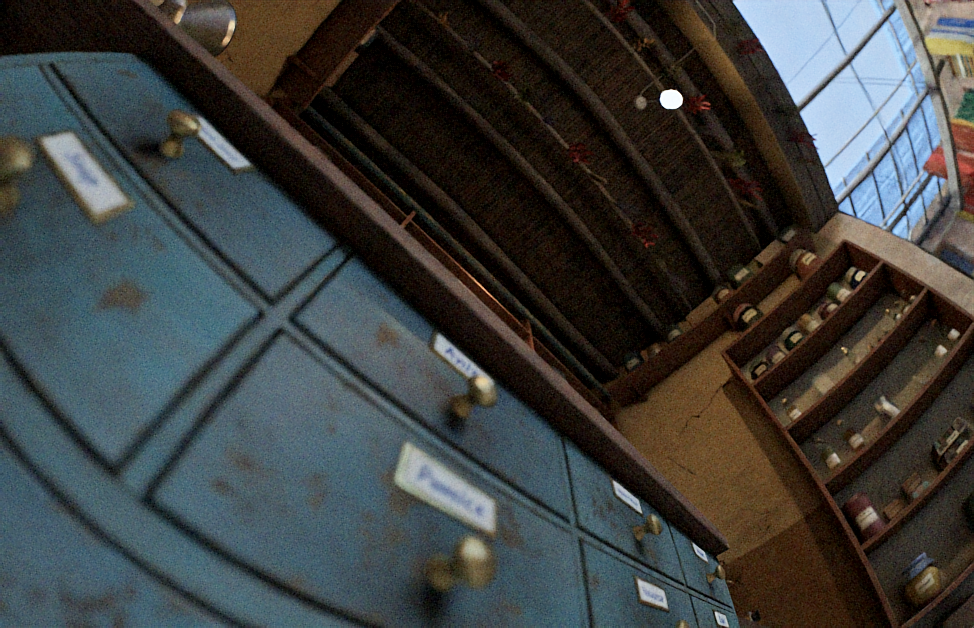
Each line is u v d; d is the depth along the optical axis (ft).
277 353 0.638
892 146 8.278
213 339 0.545
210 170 0.791
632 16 4.819
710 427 5.293
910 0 5.032
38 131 0.393
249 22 2.992
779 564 2.924
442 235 6.337
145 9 0.764
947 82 5.873
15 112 0.346
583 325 7.787
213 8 1.582
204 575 0.312
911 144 8.301
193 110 0.873
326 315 0.814
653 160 6.163
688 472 5.061
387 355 0.889
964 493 1.227
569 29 5.279
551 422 1.374
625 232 6.829
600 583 0.851
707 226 6.590
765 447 4.233
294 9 3.421
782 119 4.739
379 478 0.624
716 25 4.241
